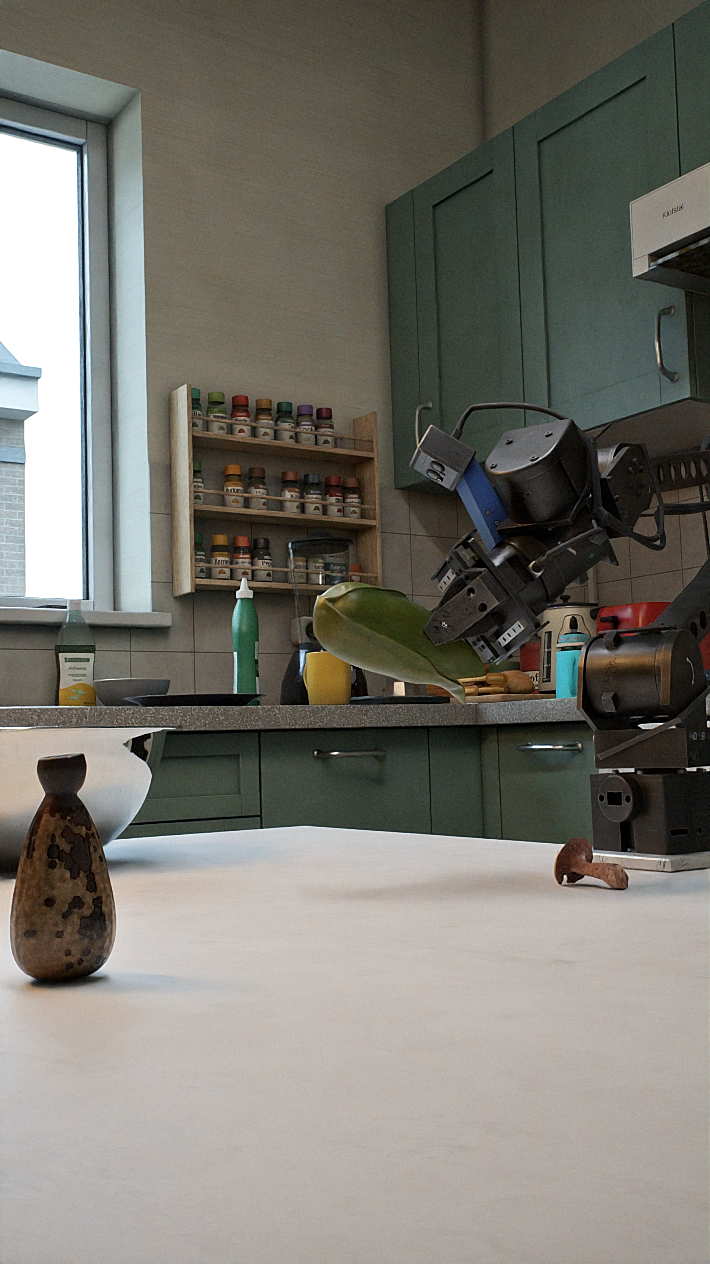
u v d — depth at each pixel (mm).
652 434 2616
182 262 2838
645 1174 322
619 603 2918
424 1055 447
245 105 2972
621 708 1078
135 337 2813
